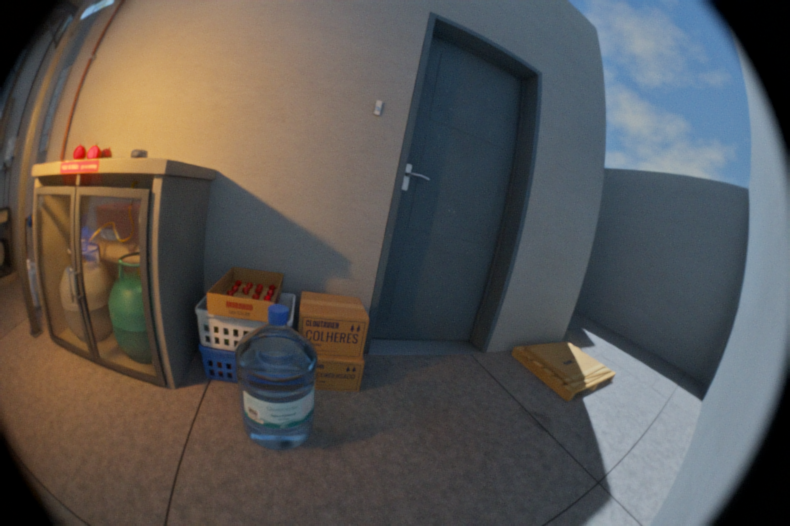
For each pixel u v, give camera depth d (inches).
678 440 22.12
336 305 44.12
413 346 64.68
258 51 35.53
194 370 36.12
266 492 20.39
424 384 49.65
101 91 24.54
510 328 67.93
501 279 64.33
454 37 47.34
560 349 66.24
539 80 51.27
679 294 67.20
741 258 30.41
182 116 34.93
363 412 38.92
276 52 36.62
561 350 65.58
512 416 41.44
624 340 90.39
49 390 11.48
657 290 80.60
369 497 23.25
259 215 44.49
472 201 61.87
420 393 46.53
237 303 33.12
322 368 41.10
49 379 12.91
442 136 55.88
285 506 19.34
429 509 22.12
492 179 61.84
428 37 42.46
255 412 25.40
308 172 44.93
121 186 33.86
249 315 34.01
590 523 14.64
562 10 46.44
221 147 39.21
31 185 19.20
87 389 18.53
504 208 64.98
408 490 24.99
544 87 52.31
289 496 20.88
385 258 52.77
